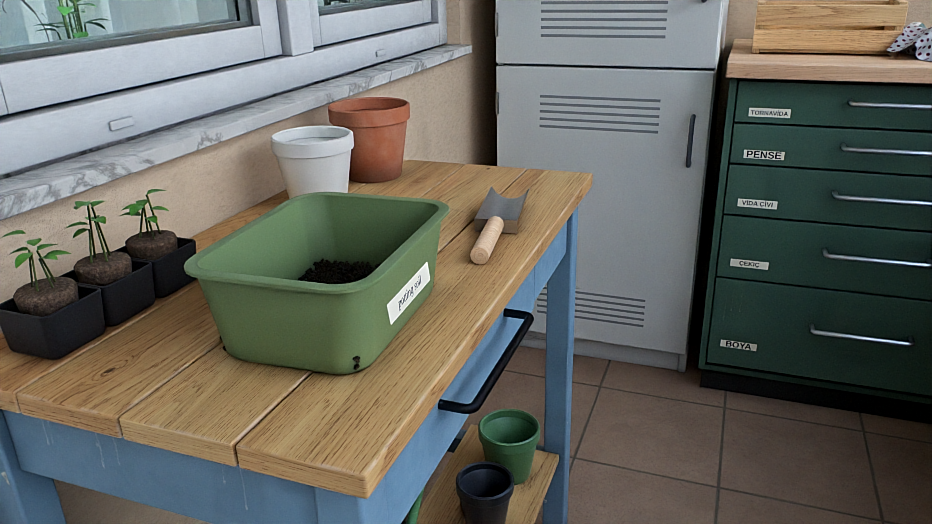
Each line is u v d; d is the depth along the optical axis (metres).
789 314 1.851
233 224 1.075
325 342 0.656
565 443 1.439
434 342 0.731
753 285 1.856
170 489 0.687
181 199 1.023
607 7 1.809
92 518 0.936
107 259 0.783
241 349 0.693
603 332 2.144
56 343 0.707
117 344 0.743
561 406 1.409
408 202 0.837
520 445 1.314
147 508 1.028
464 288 0.848
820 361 1.868
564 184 1.222
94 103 0.911
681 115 1.842
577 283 2.115
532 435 1.385
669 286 2.020
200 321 0.786
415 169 1.331
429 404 0.654
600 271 2.076
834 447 1.794
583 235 2.053
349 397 0.643
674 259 1.987
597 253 2.059
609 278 2.074
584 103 1.916
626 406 1.977
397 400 0.637
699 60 1.780
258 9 1.222
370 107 1.318
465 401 0.831
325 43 1.424
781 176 1.736
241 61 1.194
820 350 1.858
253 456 0.580
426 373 0.677
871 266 1.740
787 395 1.975
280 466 0.574
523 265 0.910
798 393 1.962
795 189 1.736
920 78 1.540
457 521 1.284
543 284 1.148
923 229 1.672
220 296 0.667
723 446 1.808
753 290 1.861
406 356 0.707
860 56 1.699
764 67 1.636
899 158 1.635
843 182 1.694
